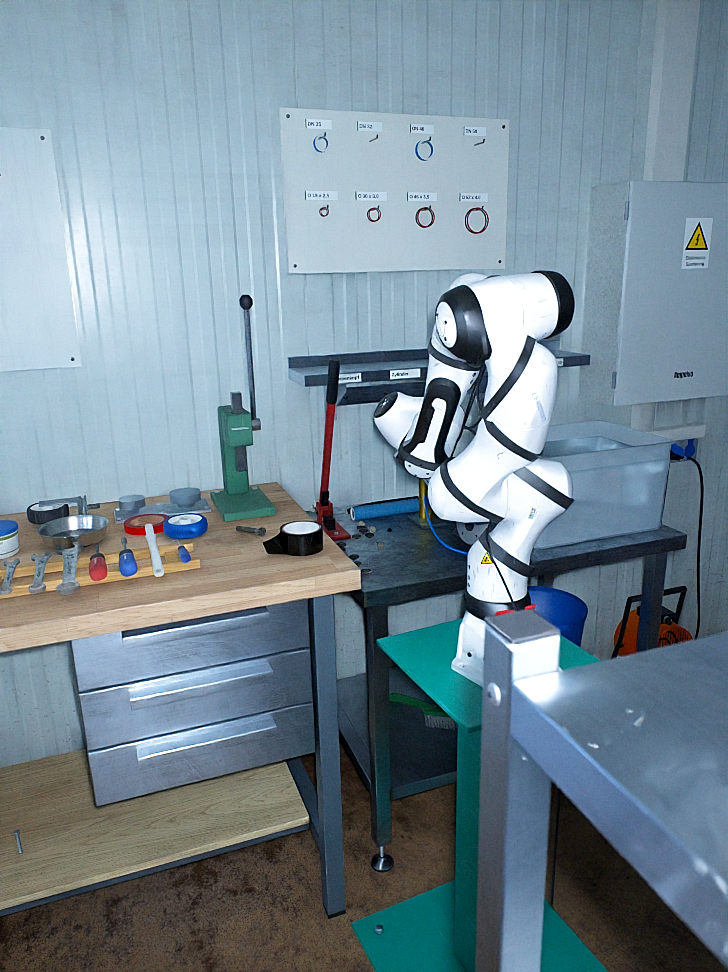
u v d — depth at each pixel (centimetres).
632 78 219.7
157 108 177.9
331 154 192.9
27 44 165.5
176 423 199.4
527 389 109.5
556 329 113.8
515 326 109.6
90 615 132.9
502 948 43.4
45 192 172.4
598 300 227.5
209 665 148.2
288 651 154.4
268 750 158.3
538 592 233.4
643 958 165.0
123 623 135.4
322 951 168.4
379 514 210.3
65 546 161.0
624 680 38.0
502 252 217.4
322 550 160.3
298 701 157.8
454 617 249.2
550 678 38.3
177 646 144.7
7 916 179.3
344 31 188.1
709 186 216.9
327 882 173.4
